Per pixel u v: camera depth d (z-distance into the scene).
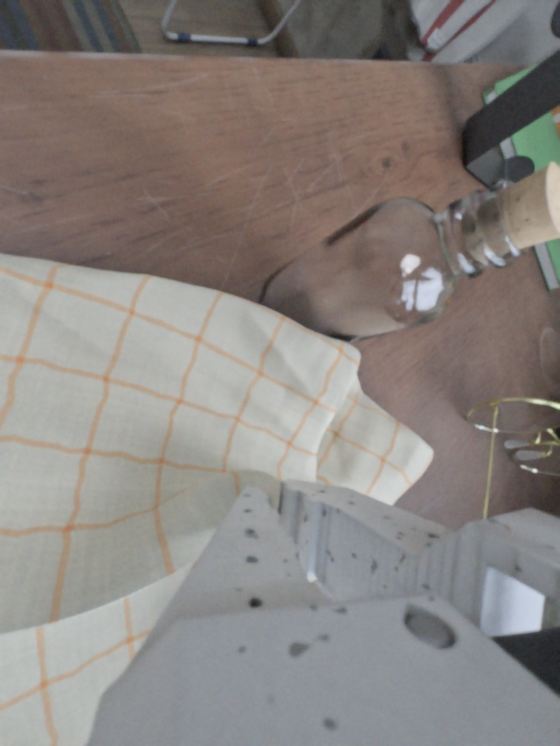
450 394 0.227
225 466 0.119
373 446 0.143
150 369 0.105
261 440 0.125
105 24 0.941
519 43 0.633
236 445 0.123
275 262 0.152
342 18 1.120
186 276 0.127
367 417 0.153
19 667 0.090
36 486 0.088
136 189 0.119
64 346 0.095
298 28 1.235
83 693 0.097
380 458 0.140
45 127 0.105
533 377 0.310
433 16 0.600
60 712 0.094
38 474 0.089
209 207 0.135
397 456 0.143
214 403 0.115
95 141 0.113
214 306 0.106
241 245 0.142
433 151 0.240
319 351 0.105
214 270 0.134
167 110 0.128
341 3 1.101
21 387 0.092
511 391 0.281
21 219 0.100
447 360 0.228
